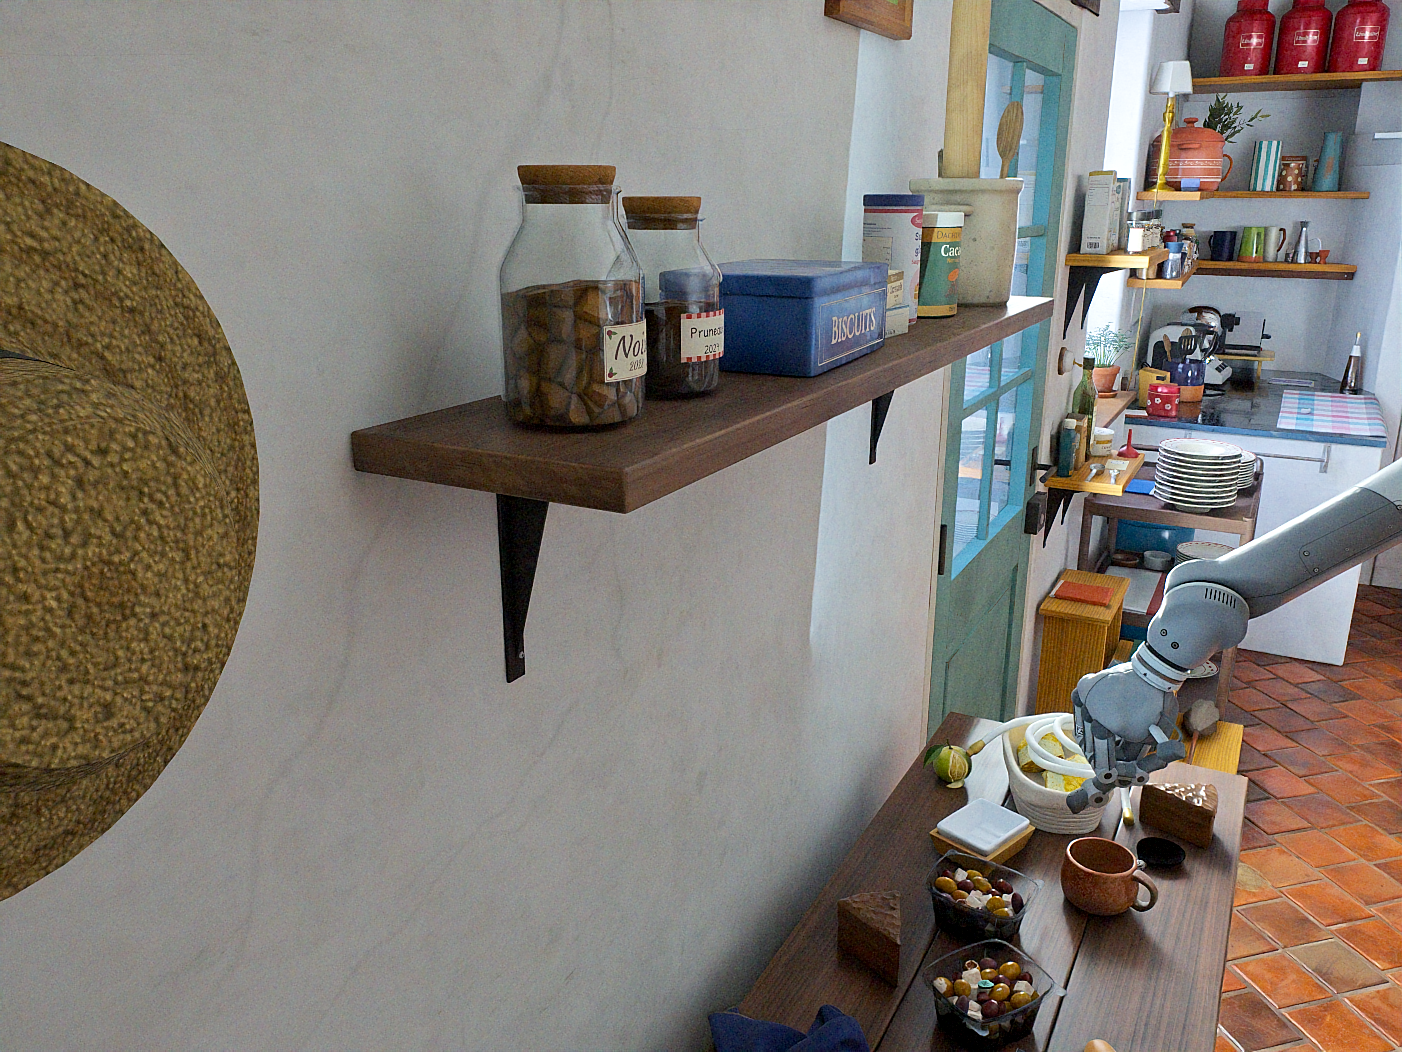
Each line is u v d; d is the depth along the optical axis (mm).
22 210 511
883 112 1520
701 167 1099
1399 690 3931
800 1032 1219
